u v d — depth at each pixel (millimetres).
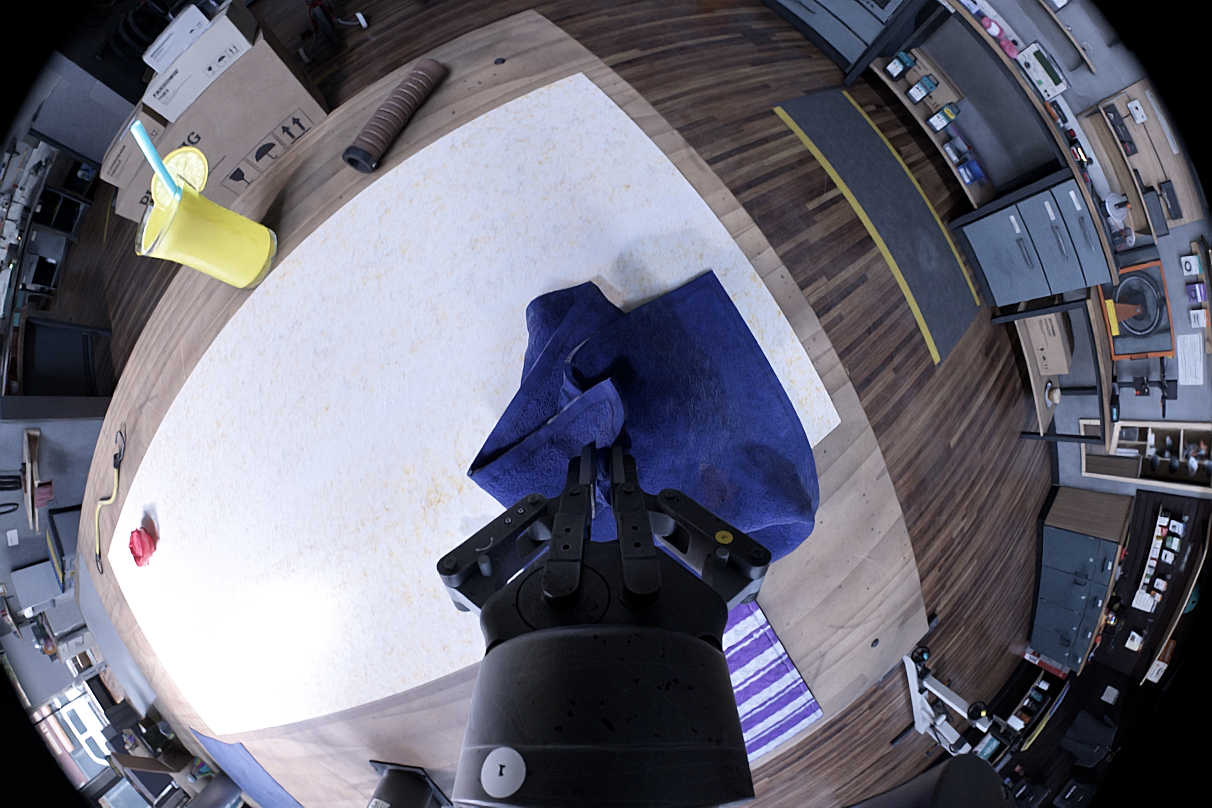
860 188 1168
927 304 1182
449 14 1088
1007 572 1242
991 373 1213
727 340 256
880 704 1188
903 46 899
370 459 249
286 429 245
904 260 1176
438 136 252
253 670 238
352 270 248
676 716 56
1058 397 958
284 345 245
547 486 205
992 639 1250
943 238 1195
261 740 235
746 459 246
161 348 234
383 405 249
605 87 258
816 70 1172
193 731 218
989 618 1238
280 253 245
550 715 56
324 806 237
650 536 129
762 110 1152
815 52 1175
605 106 257
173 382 236
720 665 75
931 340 1181
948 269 1194
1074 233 483
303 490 246
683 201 260
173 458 235
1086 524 782
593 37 1120
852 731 1181
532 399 209
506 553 141
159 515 232
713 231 261
